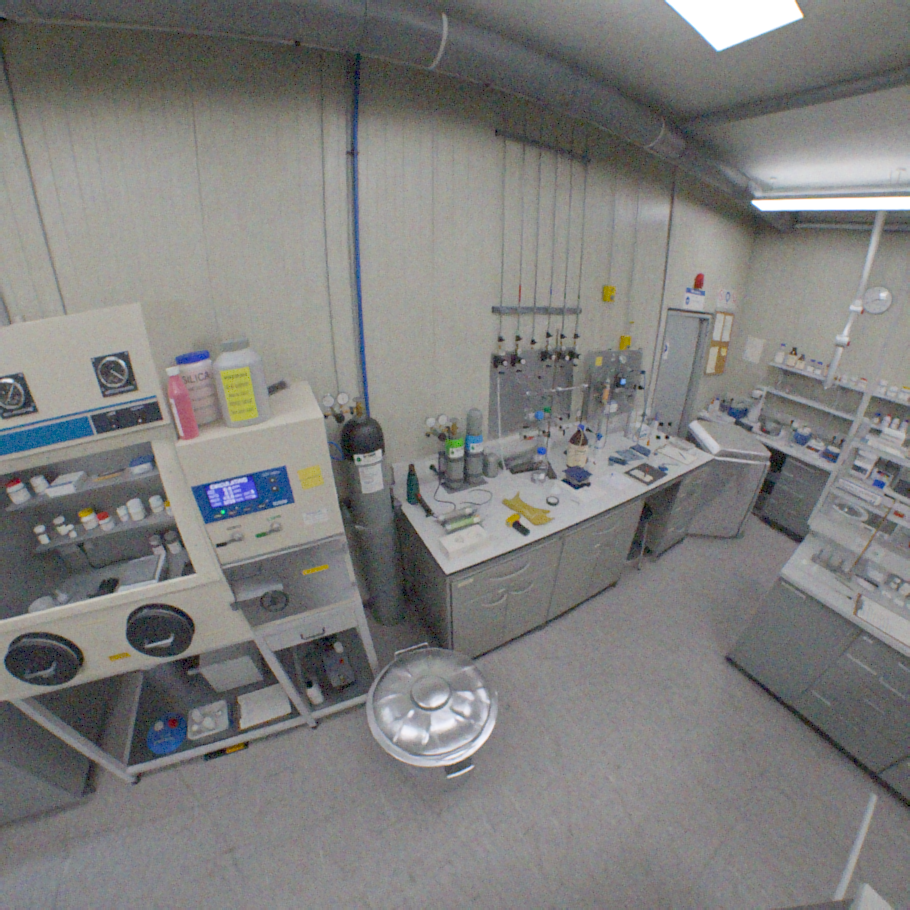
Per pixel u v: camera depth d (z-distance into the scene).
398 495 2.177
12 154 0.733
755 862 0.980
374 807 1.318
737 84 1.161
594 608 2.505
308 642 2.050
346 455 1.778
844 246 2.438
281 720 1.566
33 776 0.867
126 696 1.595
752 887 0.905
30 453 0.675
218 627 1.121
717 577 2.682
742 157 1.907
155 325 0.819
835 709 1.294
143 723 1.387
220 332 1.417
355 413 1.917
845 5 0.626
